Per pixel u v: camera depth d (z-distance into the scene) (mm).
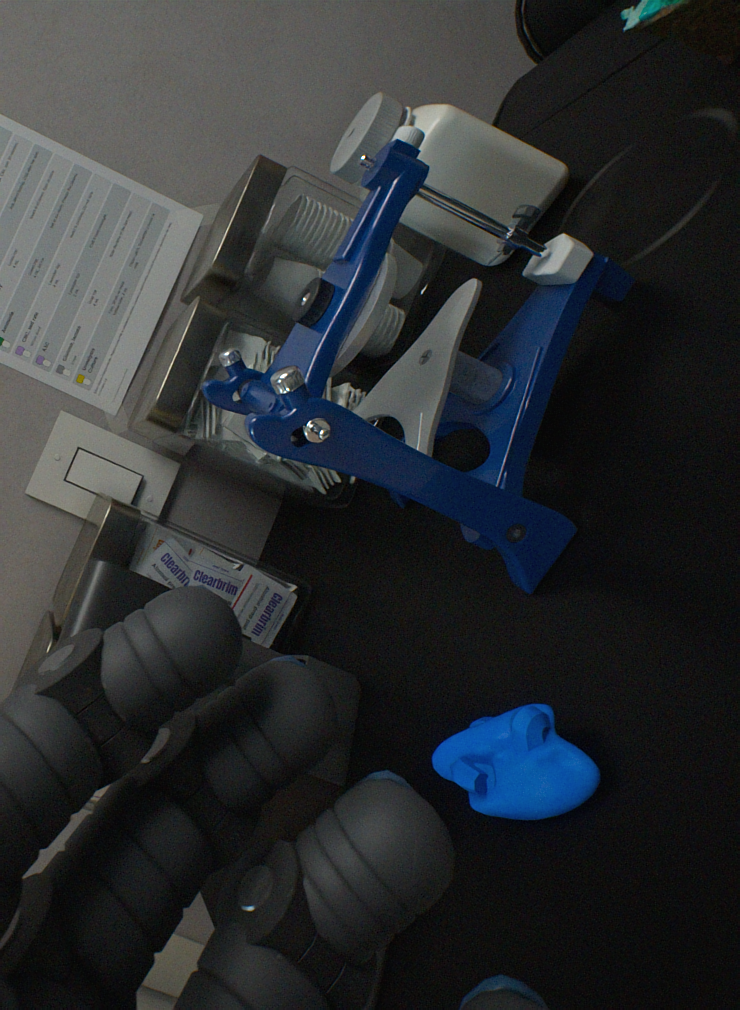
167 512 549
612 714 214
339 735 333
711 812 177
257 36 574
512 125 474
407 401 299
